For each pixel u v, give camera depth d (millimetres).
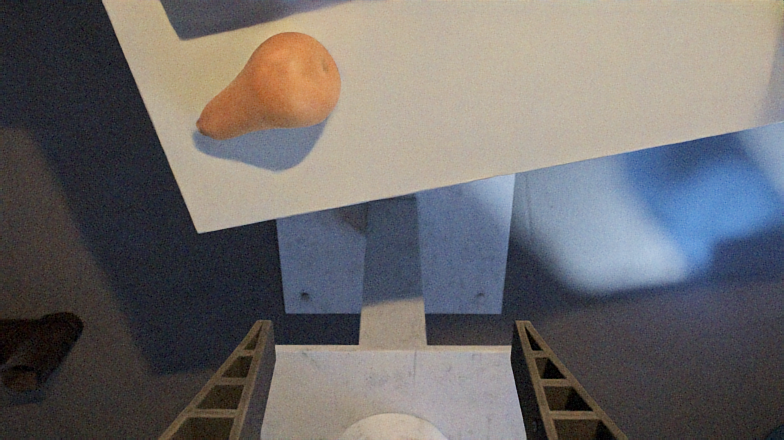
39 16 1204
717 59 486
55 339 1465
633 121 511
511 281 1477
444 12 473
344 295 1489
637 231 1407
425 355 766
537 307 1512
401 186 542
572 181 1351
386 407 808
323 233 1409
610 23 474
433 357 767
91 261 1471
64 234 1437
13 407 1702
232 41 486
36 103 1288
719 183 1348
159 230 1427
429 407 807
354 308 1507
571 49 484
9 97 1283
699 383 1618
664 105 504
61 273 1488
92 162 1349
